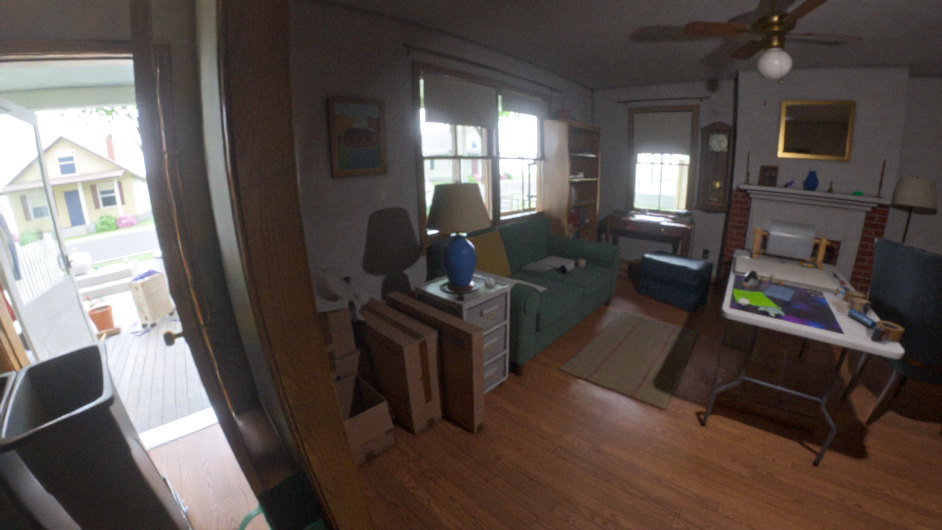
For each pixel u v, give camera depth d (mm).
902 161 1908
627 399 1807
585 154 3519
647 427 1564
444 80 2355
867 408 1315
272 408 1264
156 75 1168
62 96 2033
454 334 1553
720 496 1087
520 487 1297
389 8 1810
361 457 1424
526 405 1844
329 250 2007
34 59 794
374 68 1956
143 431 1444
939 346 904
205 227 1460
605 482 1272
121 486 585
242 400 1712
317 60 1688
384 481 1338
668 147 3576
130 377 1921
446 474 1384
